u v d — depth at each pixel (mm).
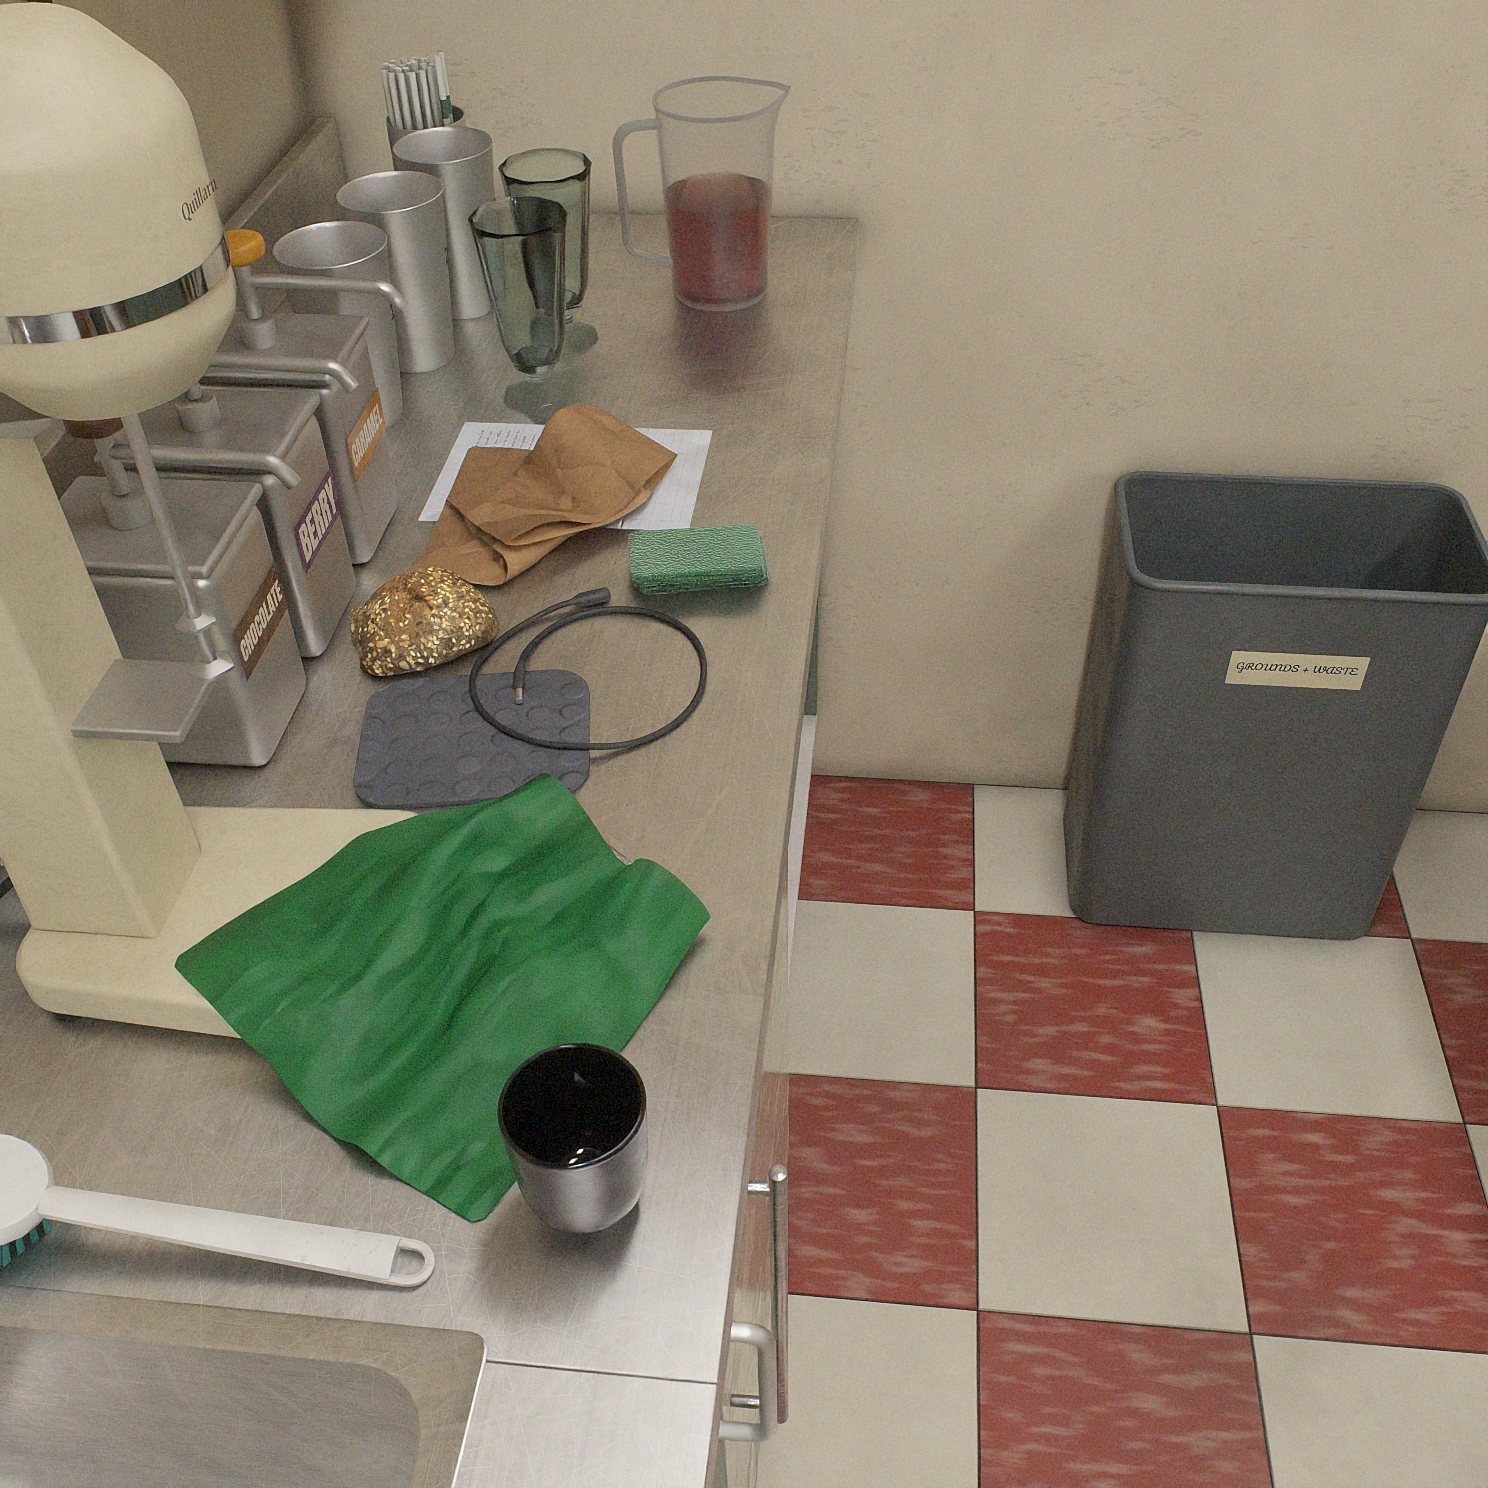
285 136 1697
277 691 1072
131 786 865
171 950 894
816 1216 1803
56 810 829
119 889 869
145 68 602
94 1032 900
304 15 1685
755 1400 1131
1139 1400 1628
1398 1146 1855
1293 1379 1640
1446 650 1754
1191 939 2114
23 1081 874
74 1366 784
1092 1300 1715
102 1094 866
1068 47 1621
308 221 1689
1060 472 1971
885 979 2071
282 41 1674
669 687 1129
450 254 1537
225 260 651
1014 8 1601
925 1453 1591
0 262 584
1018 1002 2036
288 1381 767
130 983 876
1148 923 2119
